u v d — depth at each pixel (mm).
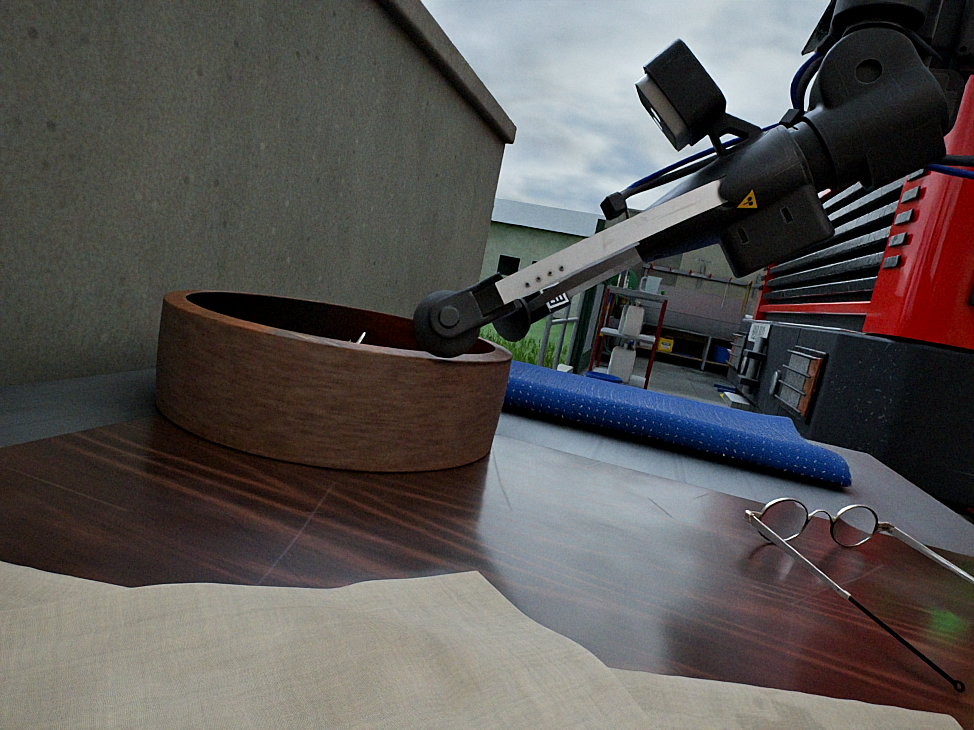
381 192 908
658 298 4692
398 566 254
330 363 337
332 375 338
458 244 1295
